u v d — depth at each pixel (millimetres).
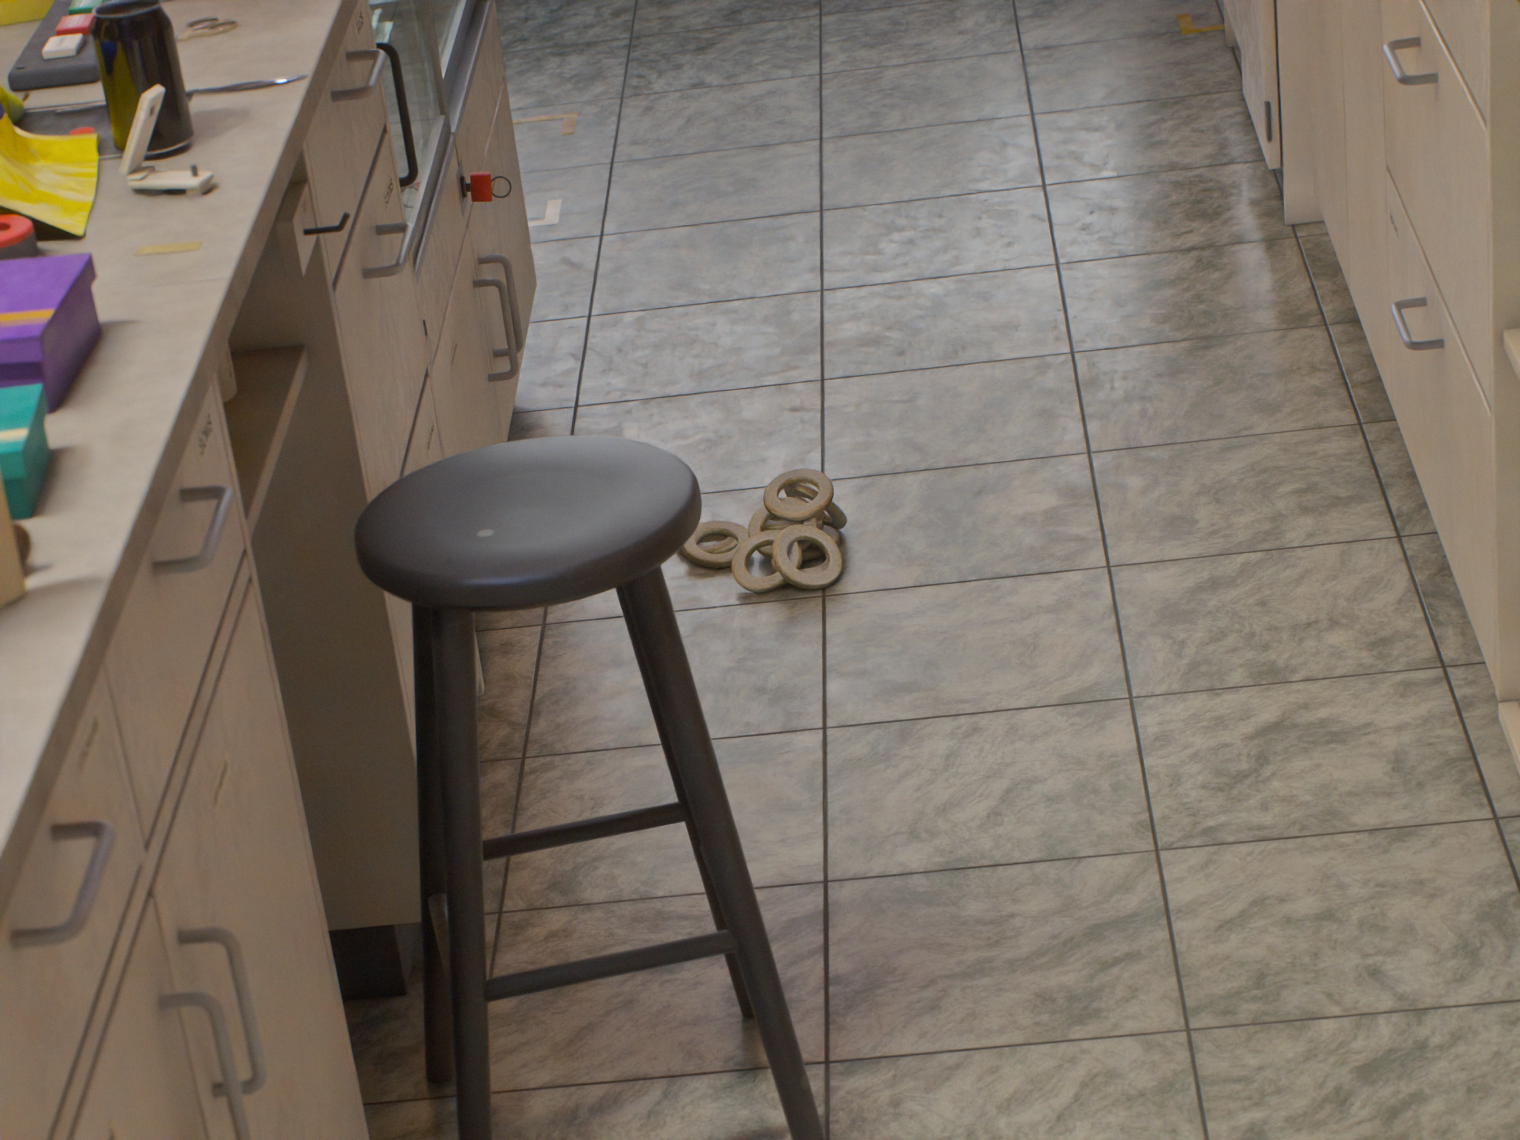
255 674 2693
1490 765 3649
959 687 3951
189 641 2480
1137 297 4900
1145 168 5349
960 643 4046
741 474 4544
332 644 3342
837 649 4073
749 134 5730
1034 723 3855
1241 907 3469
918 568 4233
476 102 4485
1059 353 4760
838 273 5130
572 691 4065
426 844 3222
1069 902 3518
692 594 4251
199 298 2611
